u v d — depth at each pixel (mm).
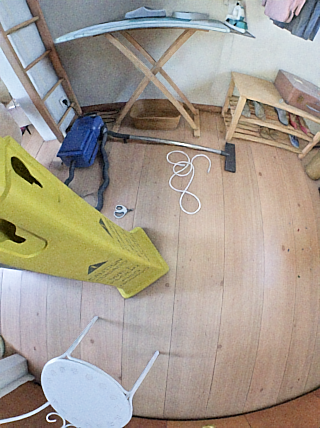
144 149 1222
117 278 561
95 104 1342
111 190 1110
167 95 972
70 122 1270
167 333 829
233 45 745
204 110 1381
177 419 592
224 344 798
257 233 1021
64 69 912
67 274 285
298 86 701
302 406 432
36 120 1033
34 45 517
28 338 742
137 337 816
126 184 1124
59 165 1190
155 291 911
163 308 879
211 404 638
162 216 1053
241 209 1073
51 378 364
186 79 1098
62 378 372
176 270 953
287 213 1068
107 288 908
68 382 369
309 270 928
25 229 137
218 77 1037
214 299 895
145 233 987
